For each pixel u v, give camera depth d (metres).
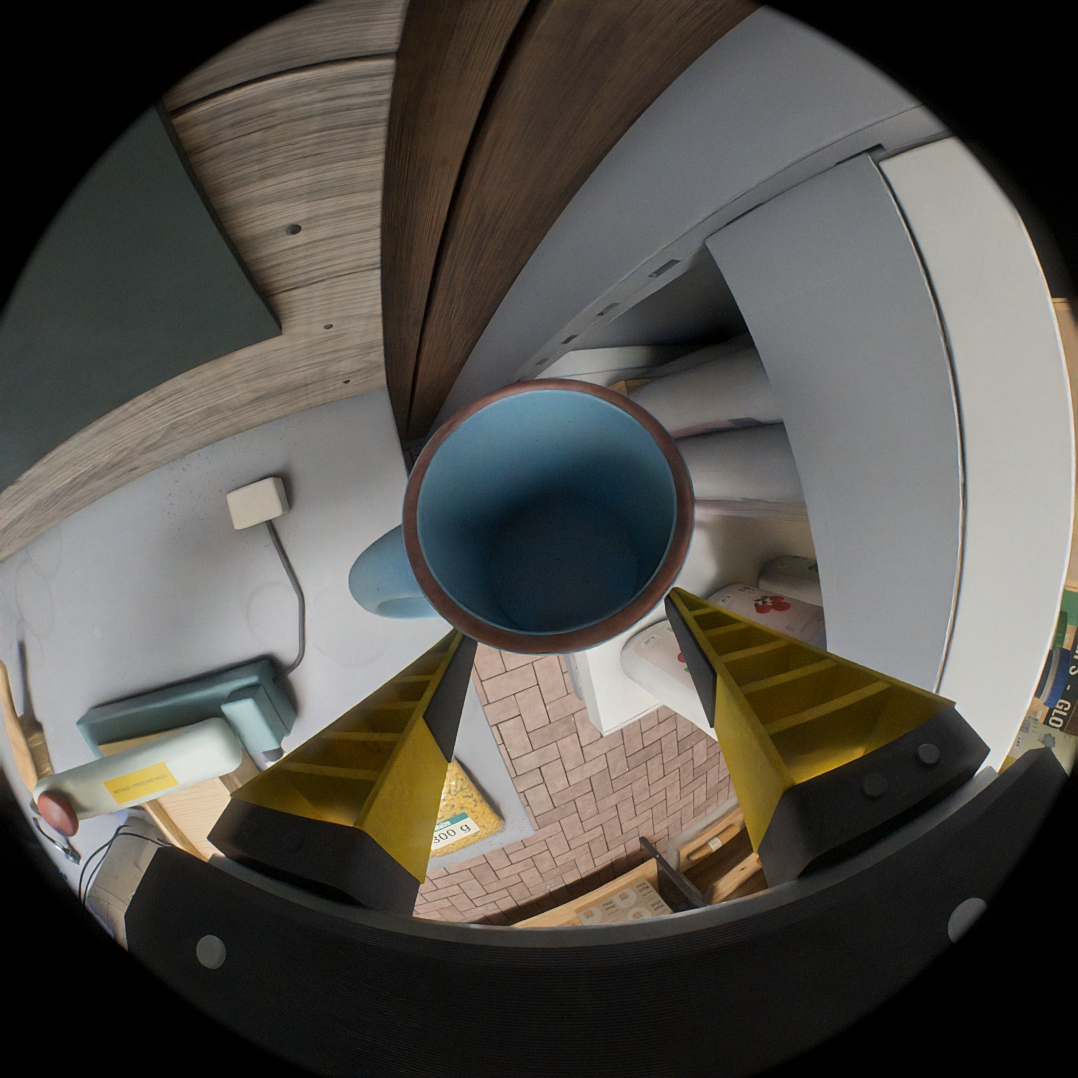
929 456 0.067
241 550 0.350
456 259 0.196
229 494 0.312
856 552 0.099
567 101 0.080
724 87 0.052
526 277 0.220
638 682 0.372
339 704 0.407
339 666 0.404
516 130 0.095
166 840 0.292
